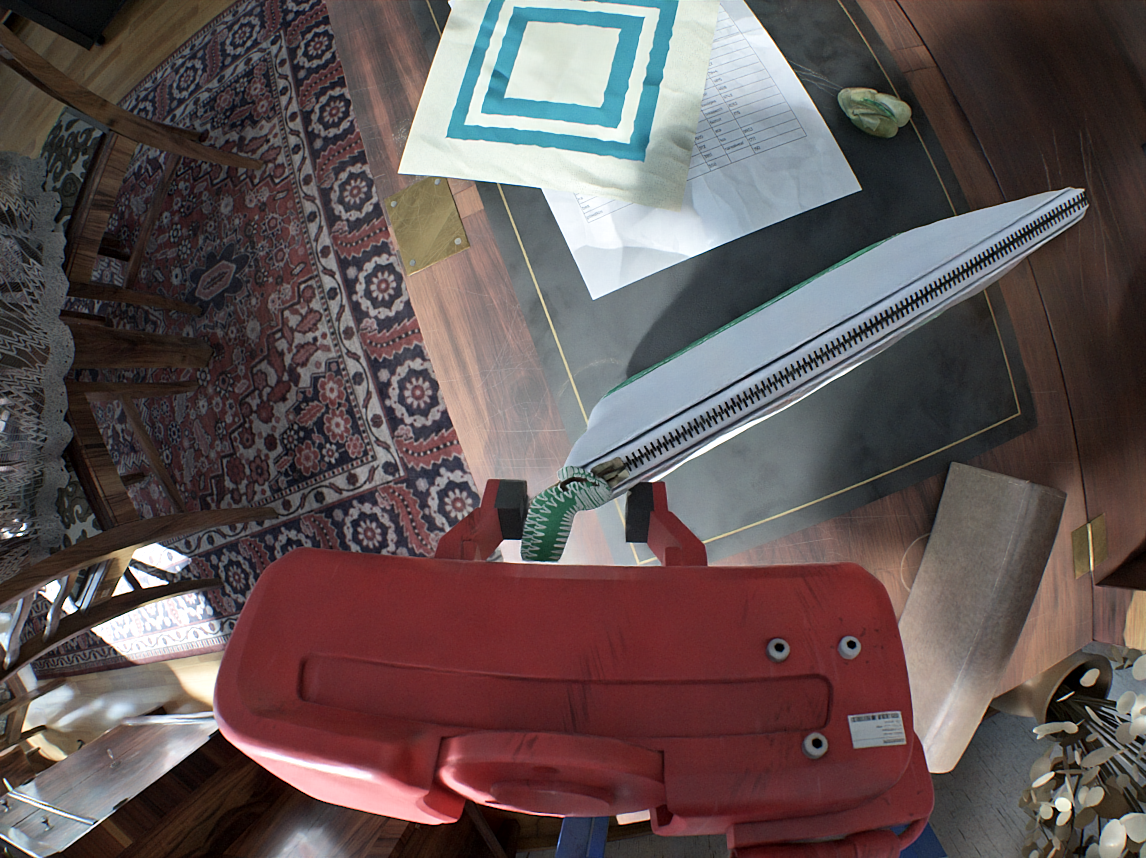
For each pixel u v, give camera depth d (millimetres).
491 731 104
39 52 1471
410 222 363
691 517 347
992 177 292
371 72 362
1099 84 257
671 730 114
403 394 1217
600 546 359
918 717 252
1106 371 284
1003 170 289
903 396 318
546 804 114
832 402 327
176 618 1417
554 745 98
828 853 92
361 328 1224
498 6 339
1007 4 268
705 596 141
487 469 368
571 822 509
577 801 109
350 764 96
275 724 103
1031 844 422
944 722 232
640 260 340
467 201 357
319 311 1240
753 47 313
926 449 317
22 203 677
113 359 973
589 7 328
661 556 183
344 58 365
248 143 1250
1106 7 240
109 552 780
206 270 1297
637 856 1090
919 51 291
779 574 146
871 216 312
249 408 1296
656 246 337
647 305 342
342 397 1245
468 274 360
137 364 1058
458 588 147
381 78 361
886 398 320
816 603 136
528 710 120
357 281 1218
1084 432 292
